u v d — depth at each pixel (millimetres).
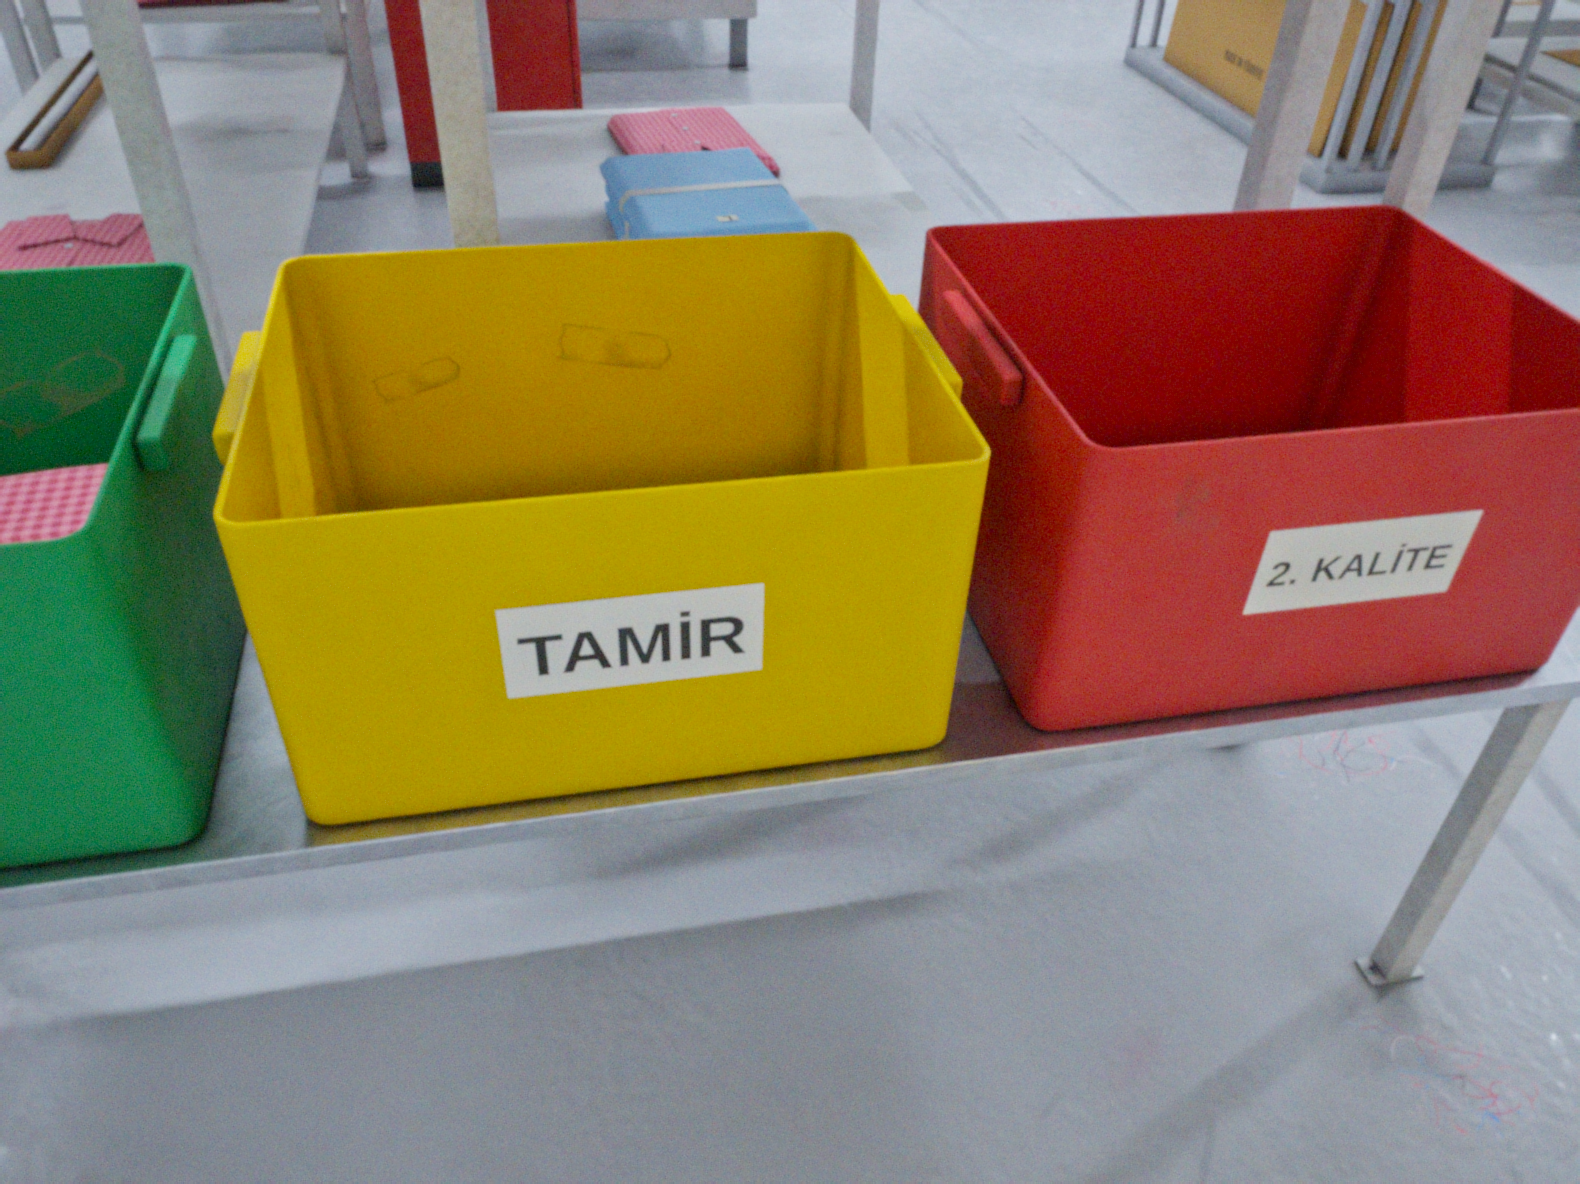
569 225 1971
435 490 1070
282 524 657
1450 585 883
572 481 1093
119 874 768
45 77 2478
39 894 763
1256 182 1195
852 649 800
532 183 2111
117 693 702
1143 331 1121
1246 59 3332
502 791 813
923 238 1980
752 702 810
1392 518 829
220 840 791
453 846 813
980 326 886
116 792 745
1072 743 888
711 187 1877
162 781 750
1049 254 1053
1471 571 879
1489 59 3269
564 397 1041
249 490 732
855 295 993
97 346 933
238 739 862
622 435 1075
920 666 822
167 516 781
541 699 770
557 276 974
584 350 1018
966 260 1040
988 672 945
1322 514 813
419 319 972
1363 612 882
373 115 2996
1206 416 1197
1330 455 783
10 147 2082
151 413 751
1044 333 1100
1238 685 902
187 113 2335
